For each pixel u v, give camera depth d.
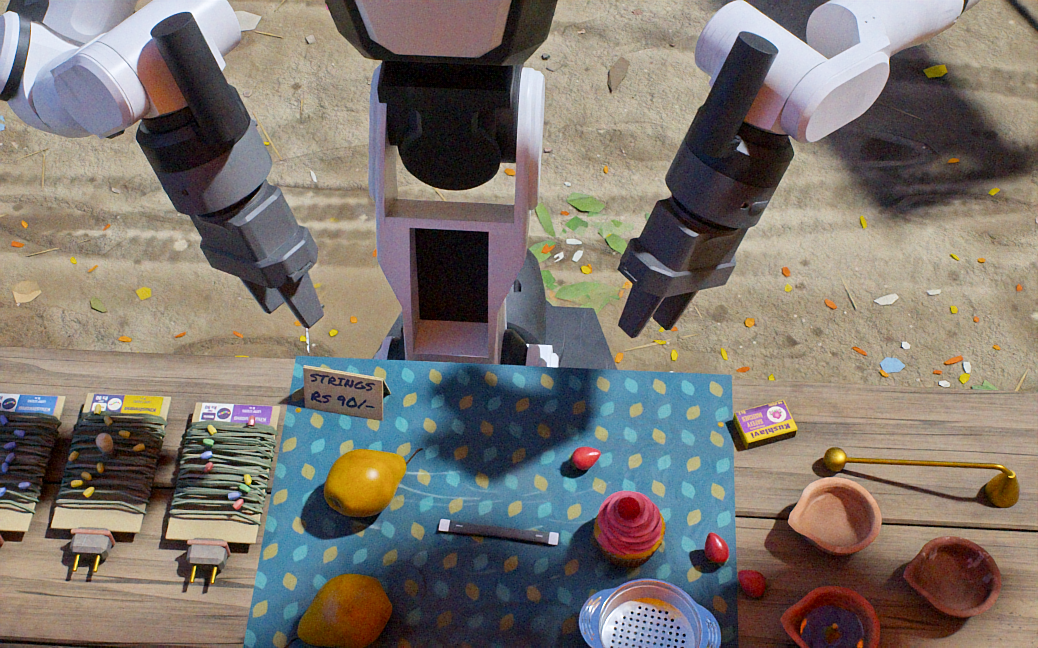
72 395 1.505
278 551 1.395
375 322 2.574
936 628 1.334
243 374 1.514
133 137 2.846
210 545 1.374
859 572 1.368
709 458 1.443
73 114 1.186
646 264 1.261
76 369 1.523
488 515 1.412
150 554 1.397
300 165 2.792
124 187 2.770
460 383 1.501
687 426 1.464
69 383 1.513
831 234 2.663
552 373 1.505
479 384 1.500
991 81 2.874
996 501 1.401
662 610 1.348
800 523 1.374
